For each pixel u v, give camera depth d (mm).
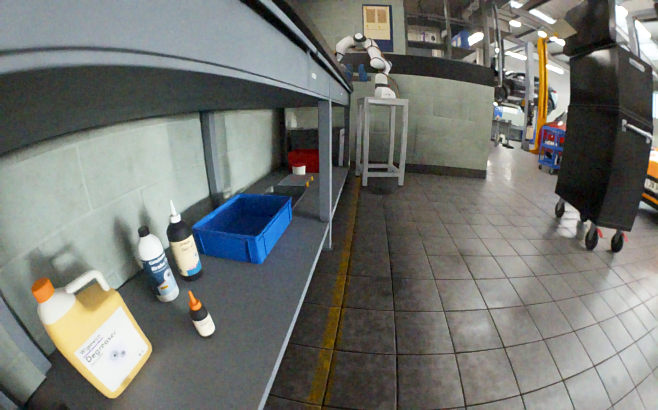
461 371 511
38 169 309
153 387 326
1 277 165
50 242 353
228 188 1397
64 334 197
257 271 774
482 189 2097
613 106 605
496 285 839
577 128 1052
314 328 728
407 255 1122
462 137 2386
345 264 1074
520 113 9708
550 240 1108
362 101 1939
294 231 1044
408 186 2162
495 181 2392
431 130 2436
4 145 130
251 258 800
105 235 571
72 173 433
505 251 1072
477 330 643
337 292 898
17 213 242
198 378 382
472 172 2496
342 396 492
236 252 807
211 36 192
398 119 2468
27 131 146
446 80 2191
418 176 2503
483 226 1364
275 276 752
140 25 106
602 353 318
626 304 420
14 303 190
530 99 5742
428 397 457
